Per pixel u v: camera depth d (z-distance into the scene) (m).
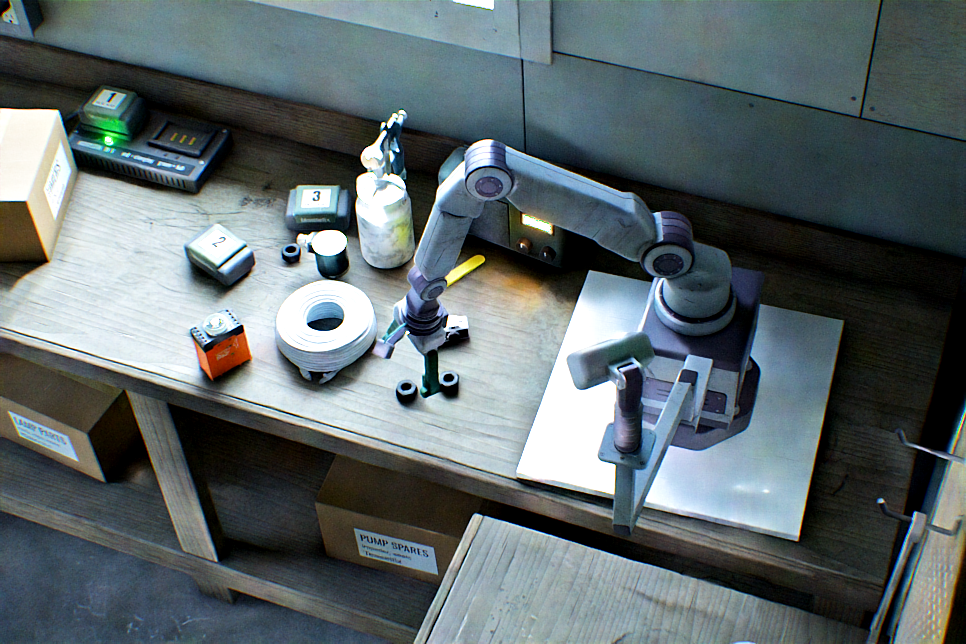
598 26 2.500
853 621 2.455
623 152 2.688
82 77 3.055
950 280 2.592
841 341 2.577
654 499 2.362
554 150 2.747
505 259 2.733
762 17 2.365
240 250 2.701
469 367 2.574
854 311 2.620
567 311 2.647
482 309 2.658
